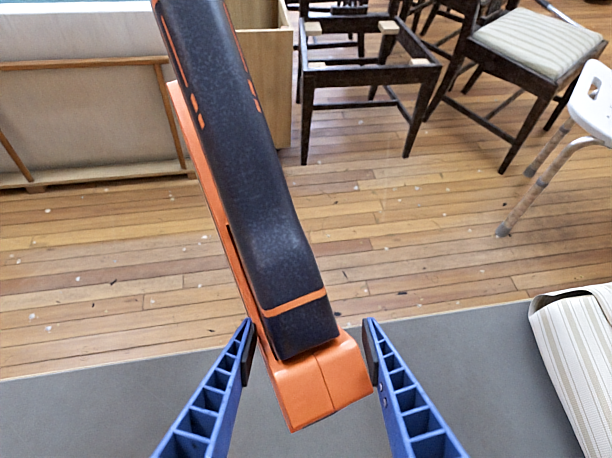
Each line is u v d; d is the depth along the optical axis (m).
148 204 1.518
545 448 0.340
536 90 1.443
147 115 1.396
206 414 0.118
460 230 1.526
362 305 1.303
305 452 0.327
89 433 0.327
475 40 1.552
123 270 1.333
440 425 0.114
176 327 1.220
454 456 0.107
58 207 1.484
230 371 0.150
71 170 1.526
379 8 2.712
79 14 1.081
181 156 1.510
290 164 1.701
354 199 1.595
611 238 1.545
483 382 0.371
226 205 0.149
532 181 1.721
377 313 1.288
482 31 1.545
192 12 0.142
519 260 1.453
